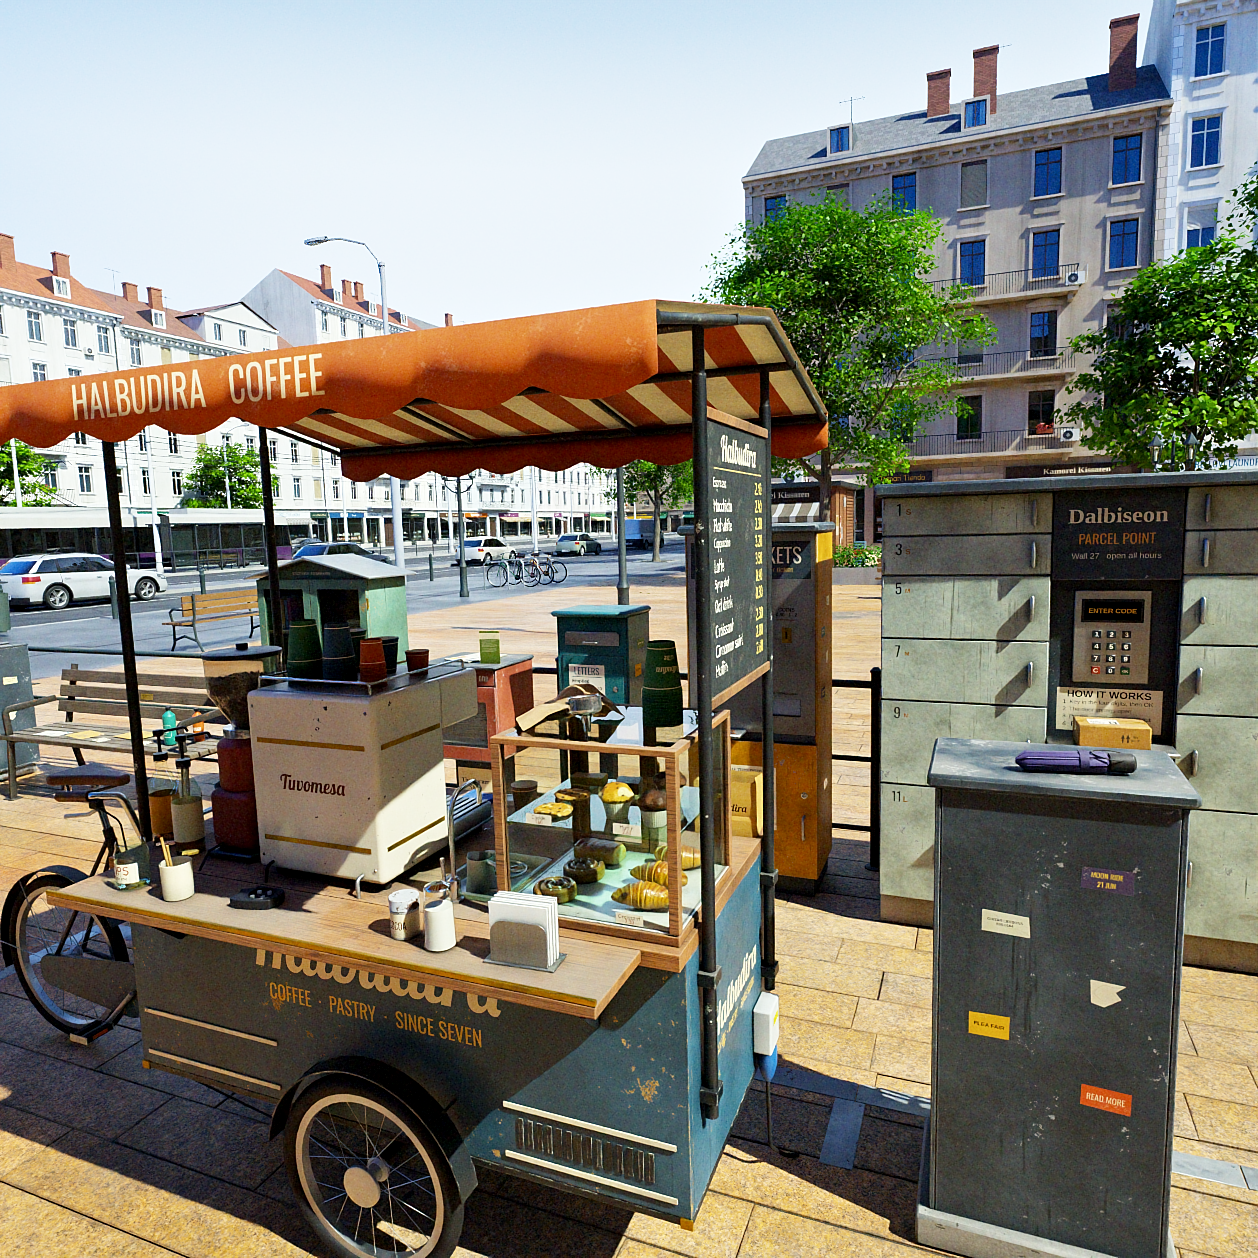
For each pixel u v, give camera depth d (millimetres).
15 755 6455
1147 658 3261
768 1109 2303
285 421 1474
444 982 1626
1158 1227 1908
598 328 1243
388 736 1987
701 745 1730
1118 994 1881
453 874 1947
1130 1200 1923
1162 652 3250
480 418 2723
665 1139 1786
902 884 3679
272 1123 2083
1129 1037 1883
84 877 2970
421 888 2029
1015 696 3415
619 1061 1806
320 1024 2120
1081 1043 1922
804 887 4049
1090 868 1871
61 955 2953
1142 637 3259
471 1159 1937
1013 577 3366
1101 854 1860
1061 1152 1967
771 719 2234
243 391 1507
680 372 2215
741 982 2124
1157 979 1848
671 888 1699
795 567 3859
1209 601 3128
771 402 2449
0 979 3485
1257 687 3106
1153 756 2052
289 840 2076
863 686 4253
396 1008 2021
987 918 1966
